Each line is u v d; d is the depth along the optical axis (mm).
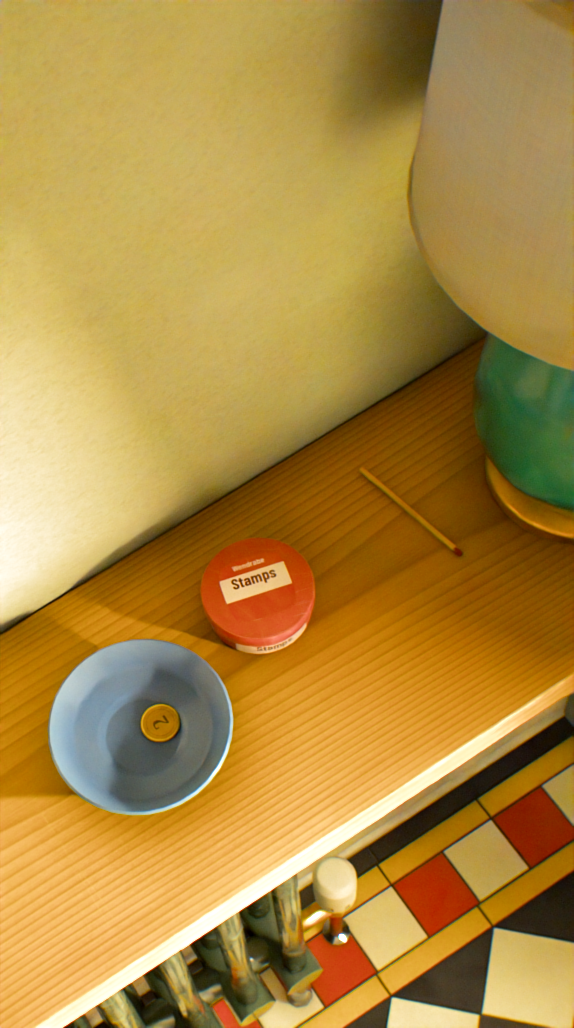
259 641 877
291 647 898
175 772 857
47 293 714
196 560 938
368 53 709
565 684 864
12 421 776
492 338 820
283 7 655
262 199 750
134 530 932
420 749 853
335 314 869
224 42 651
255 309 820
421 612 896
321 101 717
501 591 895
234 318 816
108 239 709
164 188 703
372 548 923
